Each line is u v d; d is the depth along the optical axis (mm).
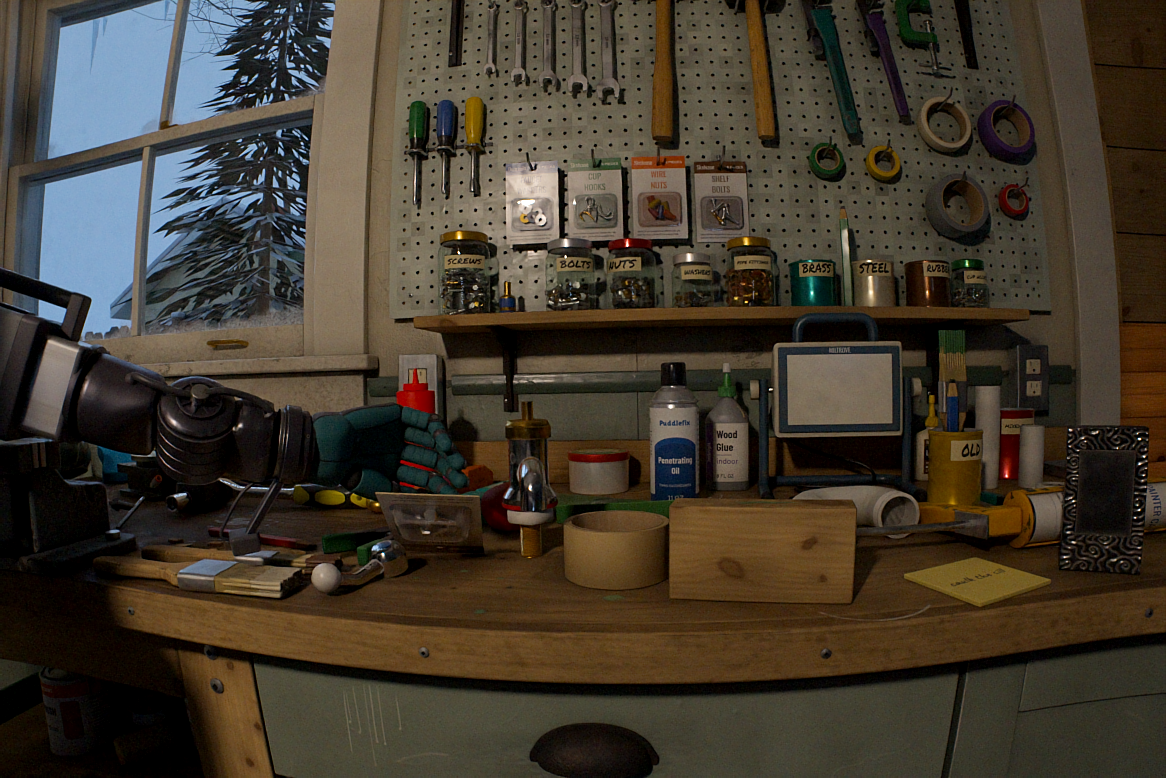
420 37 1059
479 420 1085
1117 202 1029
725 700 462
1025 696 439
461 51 1051
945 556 536
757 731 460
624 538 508
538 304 1050
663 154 1027
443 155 1036
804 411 859
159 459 448
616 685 469
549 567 578
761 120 967
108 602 456
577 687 471
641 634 417
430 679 482
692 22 1017
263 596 464
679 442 827
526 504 506
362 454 548
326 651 437
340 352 1084
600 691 470
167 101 1222
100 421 403
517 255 1051
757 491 931
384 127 1091
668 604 472
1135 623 382
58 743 713
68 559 477
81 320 421
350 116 1076
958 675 445
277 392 1100
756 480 1028
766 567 461
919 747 448
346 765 491
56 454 484
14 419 367
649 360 1059
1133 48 1015
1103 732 438
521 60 1022
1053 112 972
